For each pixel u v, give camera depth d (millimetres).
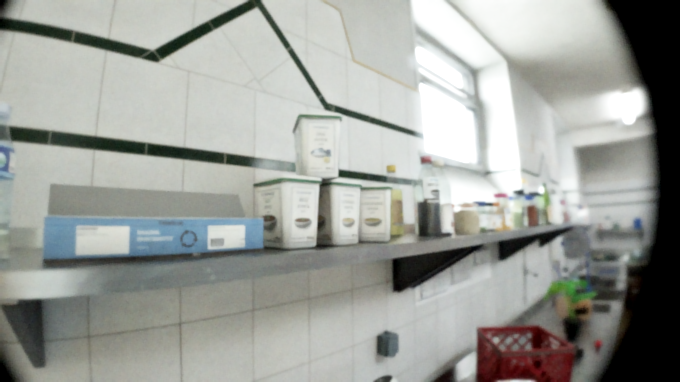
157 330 678
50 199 420
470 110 2691
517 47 2433
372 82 1279
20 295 291
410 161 1401
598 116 3994
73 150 609
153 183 709
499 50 2503
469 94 2682
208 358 745
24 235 534
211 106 819
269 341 859
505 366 1166
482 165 2637
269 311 869
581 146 4792
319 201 699
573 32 2122
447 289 1504
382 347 1121
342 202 677
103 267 352
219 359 762
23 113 551
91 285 339
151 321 673
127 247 418
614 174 5088
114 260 405
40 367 500
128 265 376
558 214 1959
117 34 680
